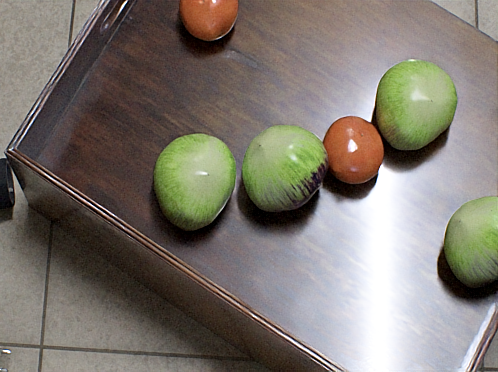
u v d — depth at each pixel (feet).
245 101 4.195
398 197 4.089
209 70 4.231
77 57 4.065
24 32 4.633
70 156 4.139
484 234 3.773
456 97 4.030
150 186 4.105
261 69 4.231
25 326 4.289
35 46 4.614
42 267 4.353
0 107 4.540
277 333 3.751
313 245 4.040
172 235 4.053
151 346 4.266
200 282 3.802
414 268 4.015
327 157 3.924
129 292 4.325
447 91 3.984
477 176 4.109
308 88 4.208
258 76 4.223
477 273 3.822
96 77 4.226
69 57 4.037
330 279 4.005
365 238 4.047
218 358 4.252
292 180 3.849
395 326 3.957
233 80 4.219
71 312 4.303
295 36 4.268
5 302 4.315
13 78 4.575
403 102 3.945
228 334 4.150
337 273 4.011
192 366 4.244
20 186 4.221
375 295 3.988
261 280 4.006
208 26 4.133
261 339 3.911
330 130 4.008
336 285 3.999
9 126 4.517
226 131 4.163
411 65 4.011
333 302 3.982
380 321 3.962
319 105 4.189
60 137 4.160
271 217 4.070
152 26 4.283
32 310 4.306
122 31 4.278
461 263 3.833
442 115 3.977
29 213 4.414
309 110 4.184
